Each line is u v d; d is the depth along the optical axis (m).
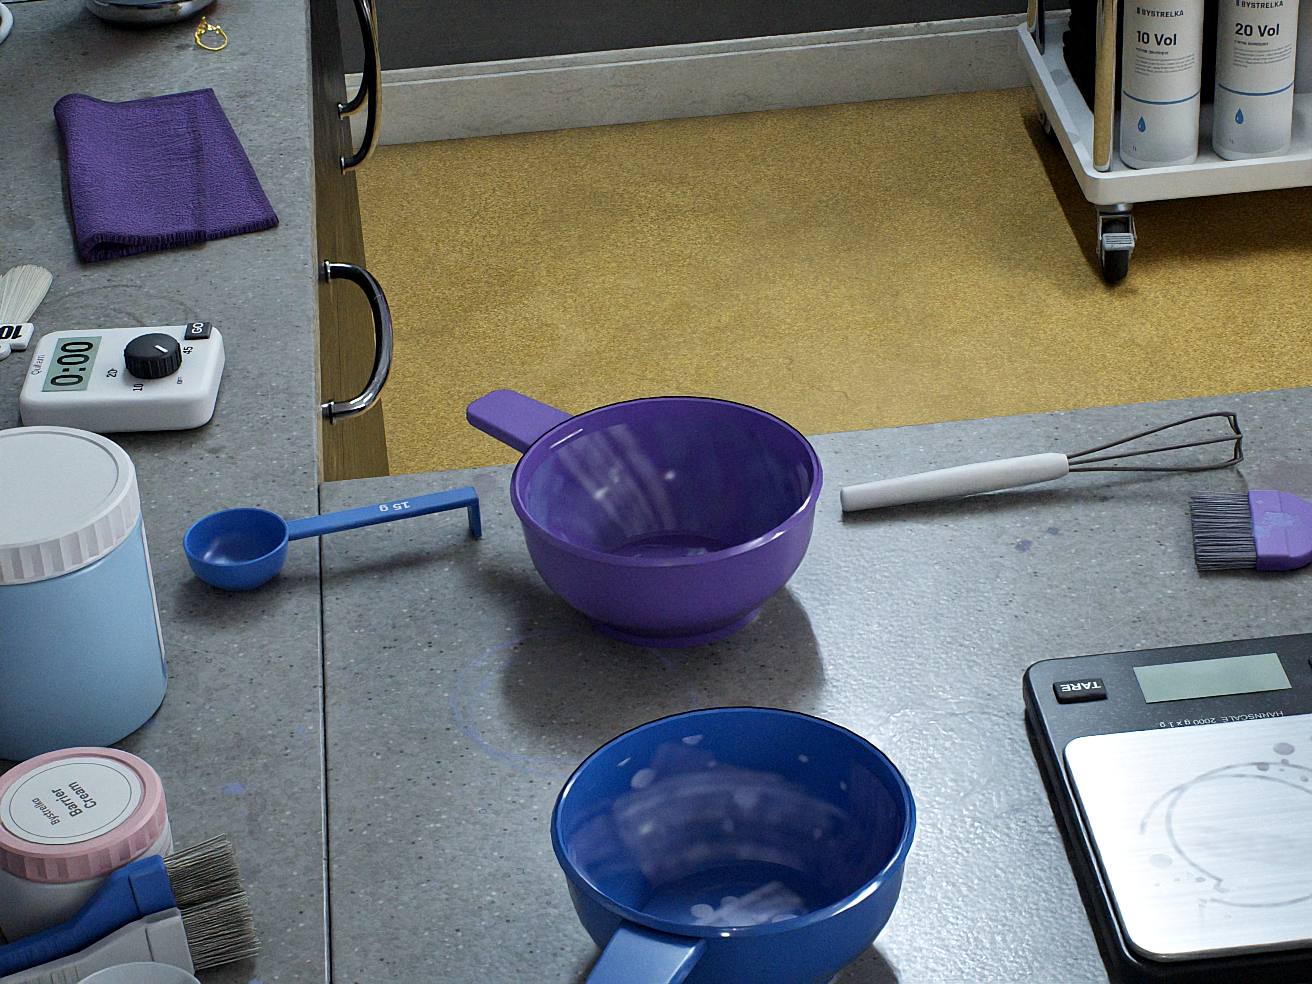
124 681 1.307
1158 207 3.576
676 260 3.530
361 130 3.791
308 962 1.197
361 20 2.330
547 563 1.335
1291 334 3.328
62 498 1.281
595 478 1.412
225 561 1.422
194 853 1.186
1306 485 1.435
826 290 3.456
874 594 1.380
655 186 3.681
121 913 1.182
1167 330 3.348
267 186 1.734
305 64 1.863
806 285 3.468
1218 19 3.392
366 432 2.387
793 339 3.372
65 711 1.297
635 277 3.502
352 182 2.690
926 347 3.344
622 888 1.202
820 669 1.336
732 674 1.336
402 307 3.473
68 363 1.540
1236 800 1.215
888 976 1.174
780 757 1.219
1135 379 3.269
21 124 1.814
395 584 1.405
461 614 1.383
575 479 1.406
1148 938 1.152
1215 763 1.235
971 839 1.238
